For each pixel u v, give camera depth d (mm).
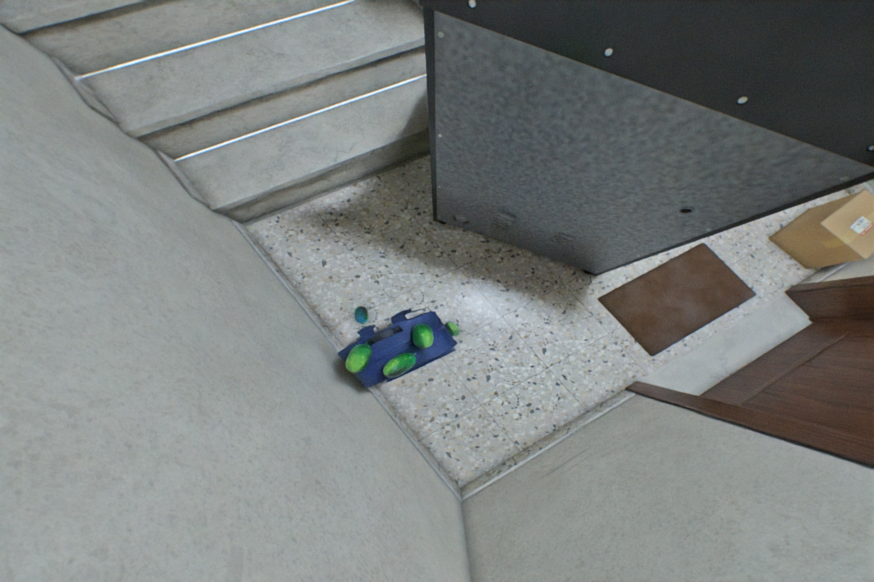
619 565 571
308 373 768
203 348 511
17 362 285
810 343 1204
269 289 962
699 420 843
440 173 860
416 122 1179
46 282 365
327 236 1234
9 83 594
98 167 644
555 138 587
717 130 463
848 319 1217
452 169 819
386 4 1065
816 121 394
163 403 379
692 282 1325
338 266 1213
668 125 481
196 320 549
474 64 489
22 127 532
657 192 641
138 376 377
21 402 267
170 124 929
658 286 1306
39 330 321
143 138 946
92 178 597
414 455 973
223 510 345
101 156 687
